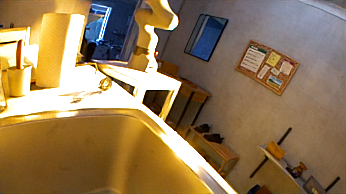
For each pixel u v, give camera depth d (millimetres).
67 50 343
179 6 1529
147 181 437
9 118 256
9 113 271
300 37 771
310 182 1052
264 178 1602
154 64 851
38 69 357
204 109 1957
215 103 1811
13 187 340
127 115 398
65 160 389
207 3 1266
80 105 370
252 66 1295
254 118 1508
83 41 935
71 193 480
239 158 1785
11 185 333
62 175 415
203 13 1387
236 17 1136
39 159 341
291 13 681
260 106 1412
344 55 524
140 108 459
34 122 276
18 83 298
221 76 1623
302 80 976
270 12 834
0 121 243
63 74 395
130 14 3448
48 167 371
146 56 762
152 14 576
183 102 2176
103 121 375
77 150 391
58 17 249
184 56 1891
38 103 327
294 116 1173
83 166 438
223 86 1653
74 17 272
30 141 298
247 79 1408
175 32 1826
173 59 2045
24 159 315
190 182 332
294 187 1354
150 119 417
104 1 2731
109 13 3166
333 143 939
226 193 308
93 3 2654
